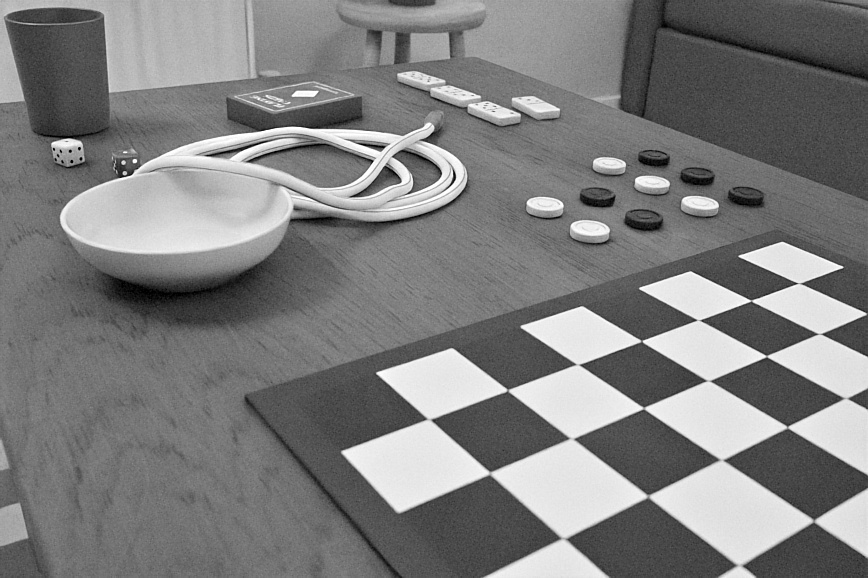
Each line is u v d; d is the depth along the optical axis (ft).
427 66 3.096
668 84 6.911
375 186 2.024
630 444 1.171
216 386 1.276
